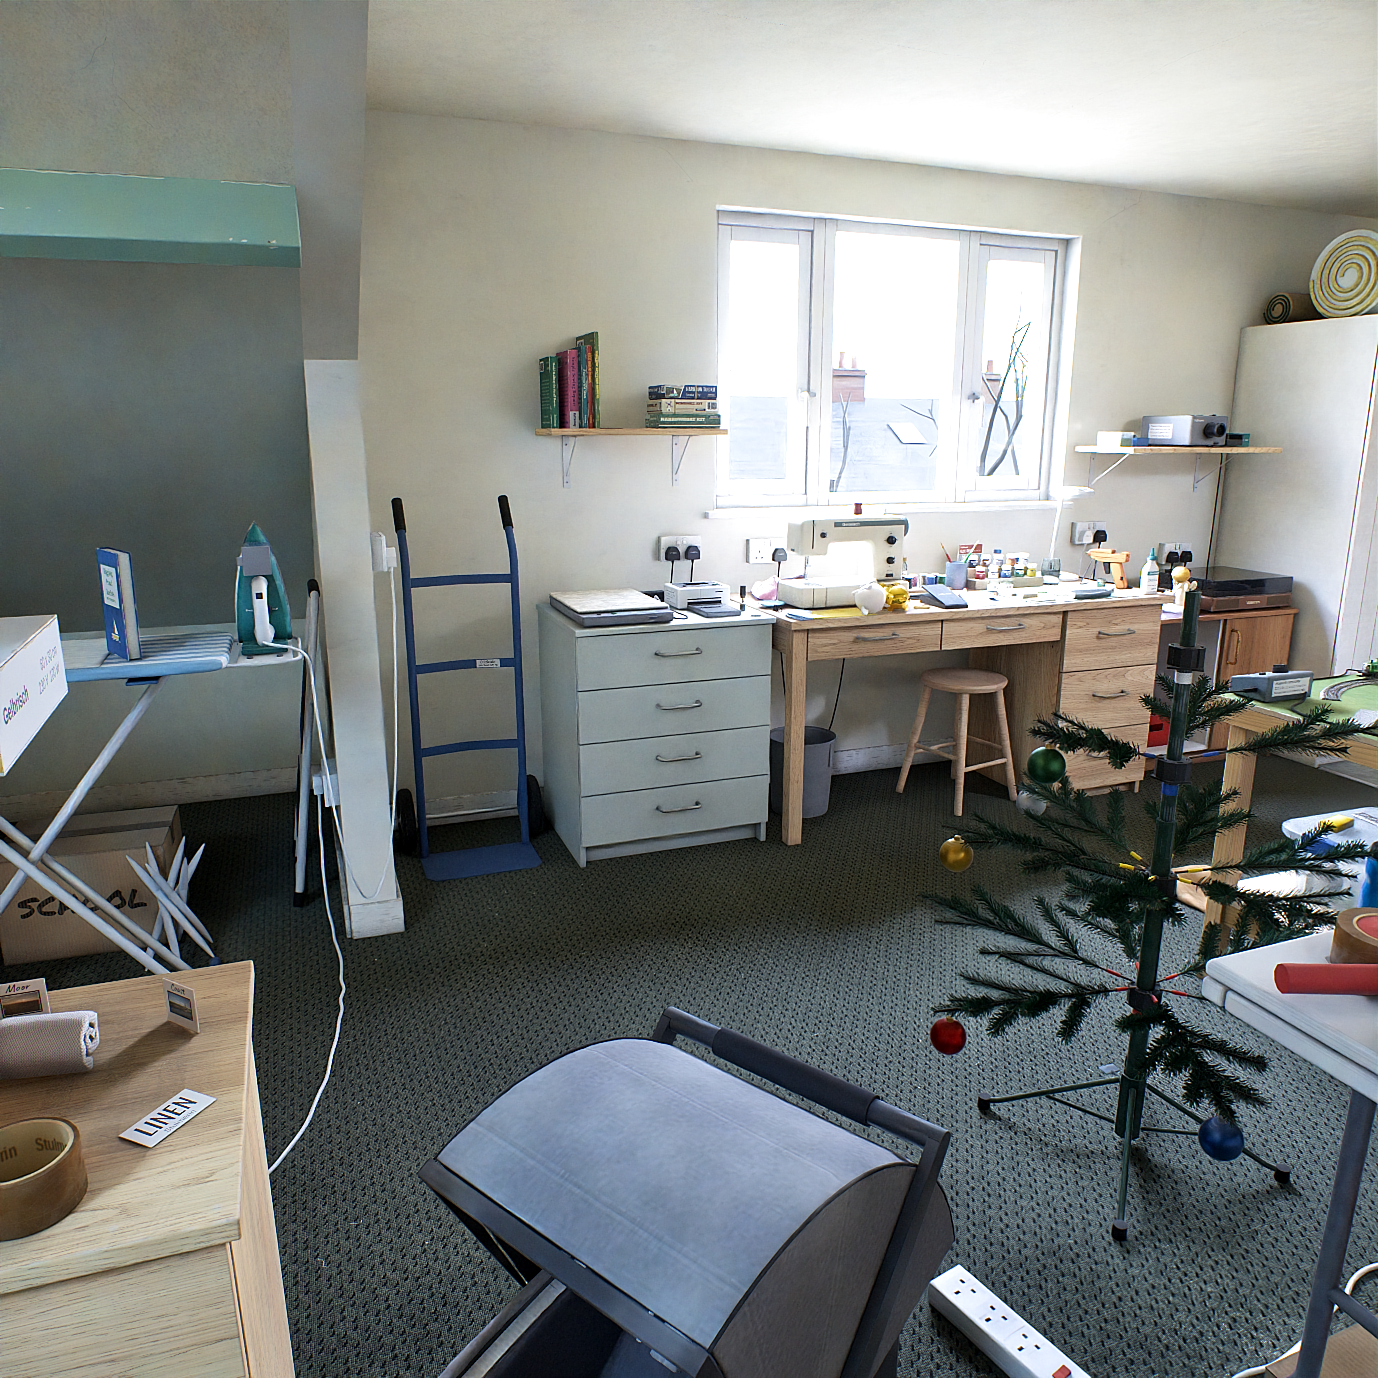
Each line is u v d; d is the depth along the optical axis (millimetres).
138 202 1784
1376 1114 1995
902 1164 1126
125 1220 810
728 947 2671
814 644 3194
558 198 3186
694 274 3389
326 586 2495
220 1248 827
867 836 3404
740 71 2649
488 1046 2237
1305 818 3551
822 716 3946
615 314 3329
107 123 1692
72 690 3494
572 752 3130
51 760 3520
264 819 3547
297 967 2565
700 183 3328
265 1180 1232
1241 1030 2287
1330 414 3895
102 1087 977
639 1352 1313
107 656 2106
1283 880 2494
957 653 4100
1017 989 1765
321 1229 1714
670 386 3255
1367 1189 1795
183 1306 827
